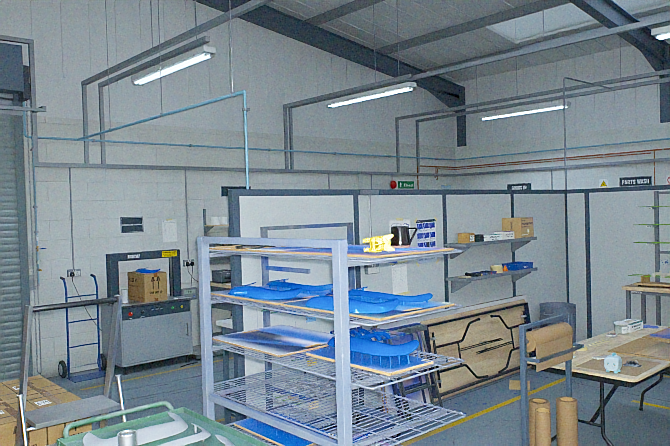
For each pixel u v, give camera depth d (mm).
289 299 2754
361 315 2283
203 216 8465
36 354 7006
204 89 8672
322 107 10122
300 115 9816
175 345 7562
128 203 7812
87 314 7468
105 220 7617
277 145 9365
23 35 7111
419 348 5683
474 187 11966
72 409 3077
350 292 2675
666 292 6504
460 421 5295
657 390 6001
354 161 10434
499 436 4926
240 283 4600
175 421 2719
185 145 8289
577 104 10502
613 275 7467
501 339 6534
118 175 7727
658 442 4708
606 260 7523
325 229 5162
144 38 8085
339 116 10372
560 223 7755
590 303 7688
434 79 11651
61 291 7268
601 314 7594
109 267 7285
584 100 10410
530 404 3861
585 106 10401
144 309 7298
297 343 2885
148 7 8123
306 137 9742
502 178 11499
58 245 7247
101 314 7520
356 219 5396
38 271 7052
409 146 11363
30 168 7045
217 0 8534
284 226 4753
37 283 7092
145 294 7364
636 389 6052
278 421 2529
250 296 2845
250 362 4661
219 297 2967
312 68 9983
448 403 5790
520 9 8673
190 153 8392
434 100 12027
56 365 7229
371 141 10706
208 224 8573
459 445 4764
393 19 9505
